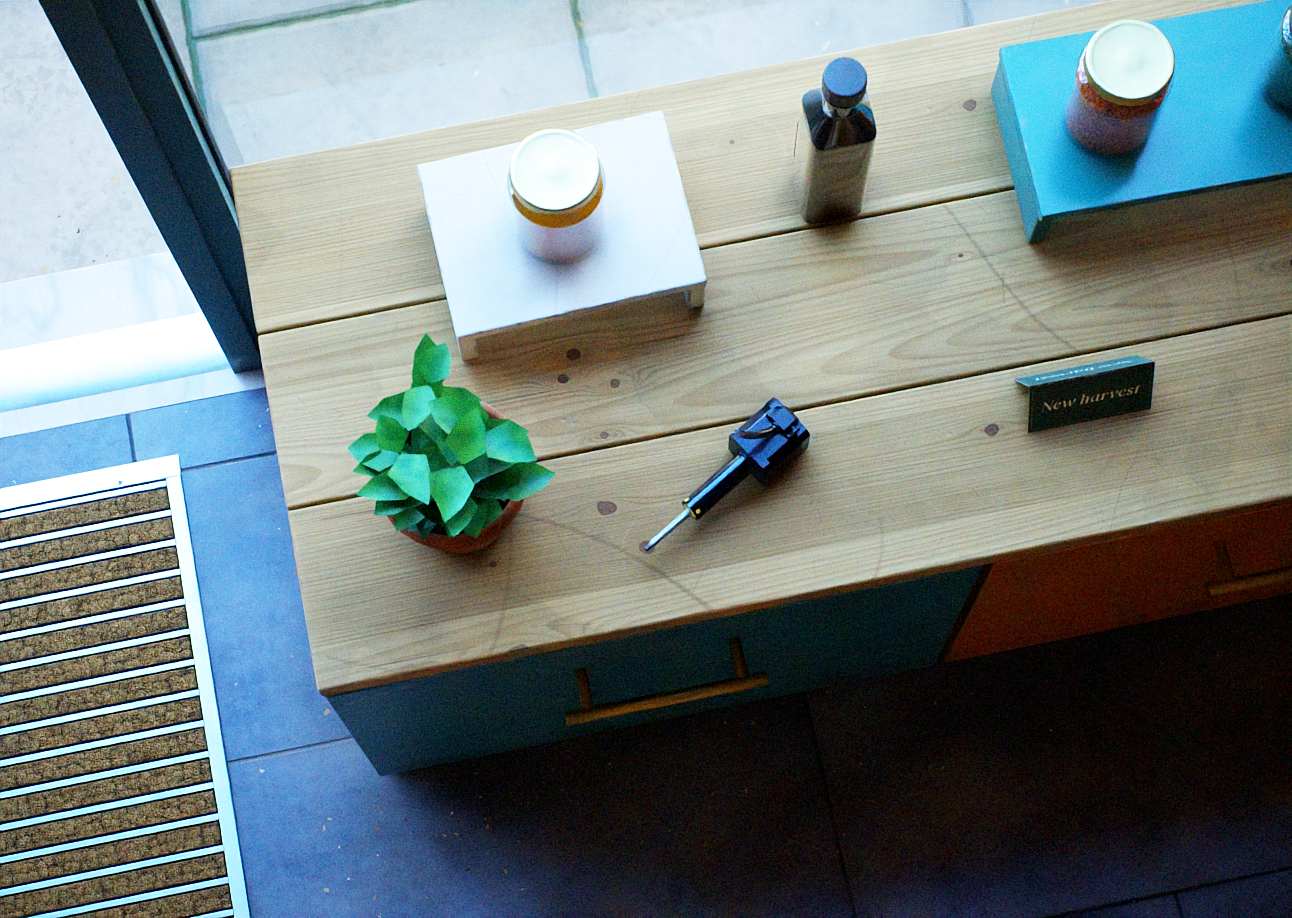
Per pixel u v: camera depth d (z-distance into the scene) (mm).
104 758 2379
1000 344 1984
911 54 2056
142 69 1862
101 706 2394
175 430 2475
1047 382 1922
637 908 2337
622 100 2047
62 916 2337
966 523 1942
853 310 1993
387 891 2344
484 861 2351
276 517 2449
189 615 2417
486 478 1783
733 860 2349
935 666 2399
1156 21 1985
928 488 1951
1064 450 1958
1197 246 2005
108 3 1758
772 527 1943
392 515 1846
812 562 1935
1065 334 1985
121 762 2377
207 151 2042
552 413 1972
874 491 1950
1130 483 1950
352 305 1999
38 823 2363
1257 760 2370
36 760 2382
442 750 2237
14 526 2445
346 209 2023
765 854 2350
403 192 2026
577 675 2020
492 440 1768
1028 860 2345
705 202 2021
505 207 1946
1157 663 2397
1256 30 1982
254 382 2487
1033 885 2339
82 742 2386
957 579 1987
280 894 2344
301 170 2033
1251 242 2006
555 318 1926
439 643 1920
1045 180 1947
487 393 1977
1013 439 1961
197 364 2490
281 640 2414
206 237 2180
